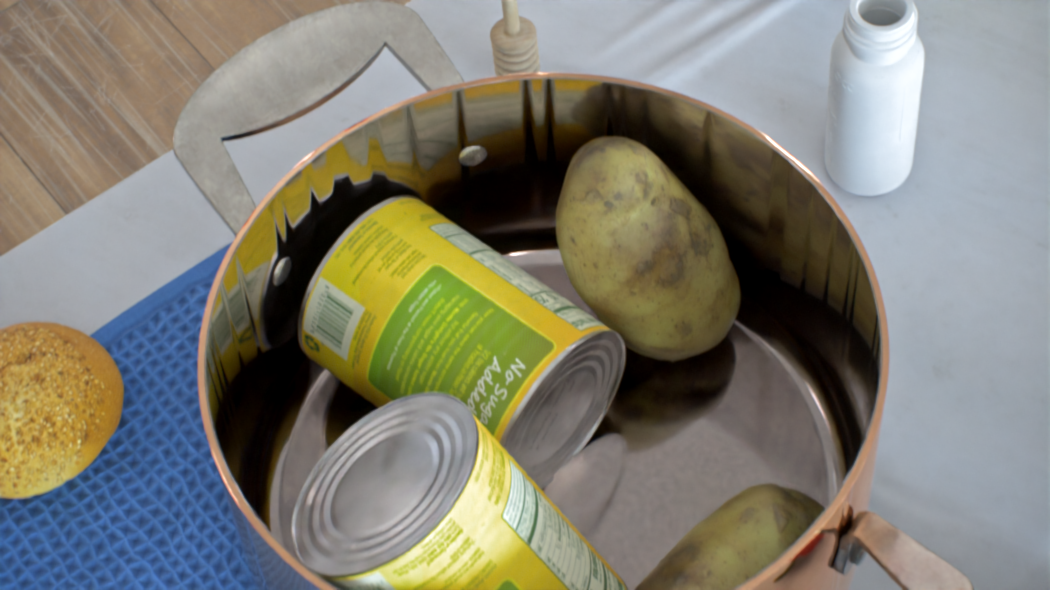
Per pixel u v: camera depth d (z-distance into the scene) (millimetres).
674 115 856
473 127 875
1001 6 1003
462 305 839
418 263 851
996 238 934
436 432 765
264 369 878
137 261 960
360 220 864
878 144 916
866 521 766
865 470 763
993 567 852
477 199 912
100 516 889
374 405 904
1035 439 881
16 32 2055
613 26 1012
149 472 899
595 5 1021
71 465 885
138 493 894
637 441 888
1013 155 957
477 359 829
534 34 981
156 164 988
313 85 875
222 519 884
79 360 895
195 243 963
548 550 767
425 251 855
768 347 910
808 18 1006
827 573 780
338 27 883
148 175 985
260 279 847
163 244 964
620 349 866
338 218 876
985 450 880
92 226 972
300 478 886
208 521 884
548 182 909
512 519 755
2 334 904
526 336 830
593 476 880
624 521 868
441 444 759
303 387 909
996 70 983
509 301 840
